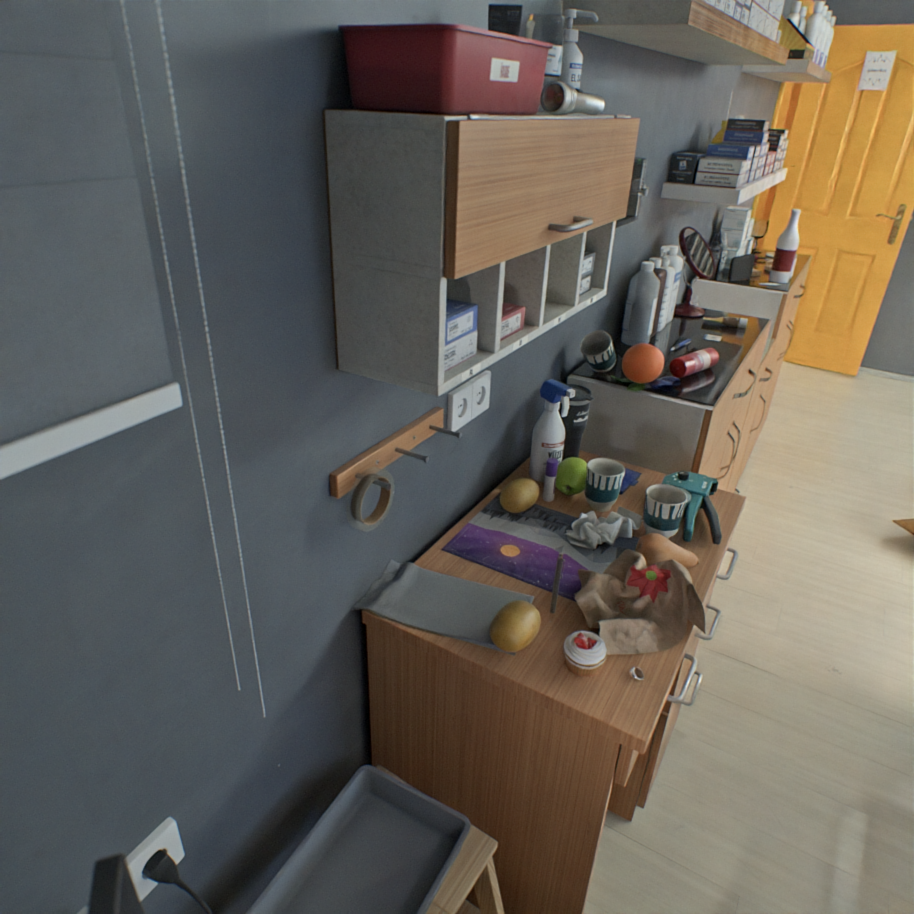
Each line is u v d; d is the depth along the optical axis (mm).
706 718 1961
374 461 1061
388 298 845
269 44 698
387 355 883
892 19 3838
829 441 3640
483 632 1102
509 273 1089
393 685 1193
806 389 4308
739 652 2204
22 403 557
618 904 1497
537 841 1159
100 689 736
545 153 904
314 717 1147
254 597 921
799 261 3144
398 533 1227
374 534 1154
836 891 1539
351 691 1236
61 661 683
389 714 1236
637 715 967
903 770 1829
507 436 1555
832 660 2186
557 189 969
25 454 565
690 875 1559
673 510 1299
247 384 802
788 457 3454
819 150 4175
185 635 826
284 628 1001
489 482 1536
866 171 4087
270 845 1136
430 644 1085
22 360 548
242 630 918
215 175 685
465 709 1115
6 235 513
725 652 2201
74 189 547
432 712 1166
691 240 2192
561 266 1202
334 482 993
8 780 668
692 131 2233
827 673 2135
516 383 1516
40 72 504
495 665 1042
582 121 980
